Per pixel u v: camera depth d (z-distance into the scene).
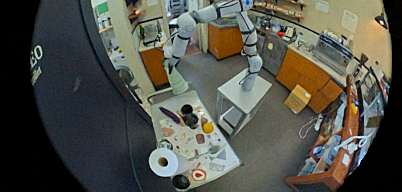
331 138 0.432
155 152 0.278
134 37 1.298
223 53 2.534
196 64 2.549
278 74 1.874
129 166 0.197
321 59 1.085
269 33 1.925
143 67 1.433
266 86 0.878
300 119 1.200
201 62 2.617
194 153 0.445
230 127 1.175
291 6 1.718
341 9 0.727
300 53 1.328
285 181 0.462
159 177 0.319
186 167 0.334
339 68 0.790
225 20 2.584
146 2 1.609
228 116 1.217
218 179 0.696
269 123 1.278
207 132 0.542
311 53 1.313
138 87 1.831
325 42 1.009
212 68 2.420
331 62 0.919
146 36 1.485
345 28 0.768
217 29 2.208
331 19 1.003
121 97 0.460
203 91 1.872
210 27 2.457
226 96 0.815
